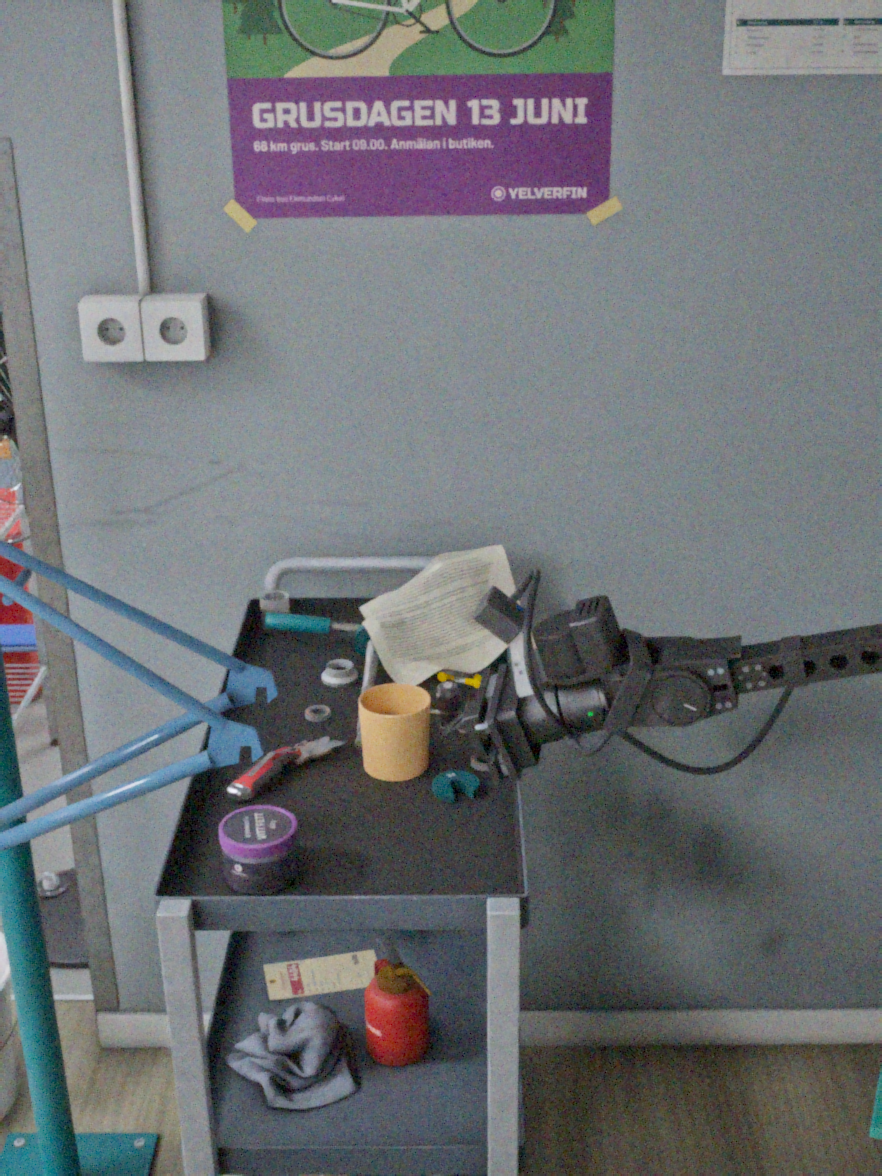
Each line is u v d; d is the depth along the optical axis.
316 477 2.104
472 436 2.077
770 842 2.338
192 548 2.149
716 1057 2.458
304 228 1.965
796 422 2.064
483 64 1.879
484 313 2.008
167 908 1.371
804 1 1.845
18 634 3.478
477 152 1.923
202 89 1.896
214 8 1.857
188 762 1.501
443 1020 1.728
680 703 1.297
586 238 1.966
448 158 1.926
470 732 1.357
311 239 1.971
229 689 1.615
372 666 1.841
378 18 1.858
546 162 1.927
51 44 1.875
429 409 2.062
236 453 2.091
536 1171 2.231
